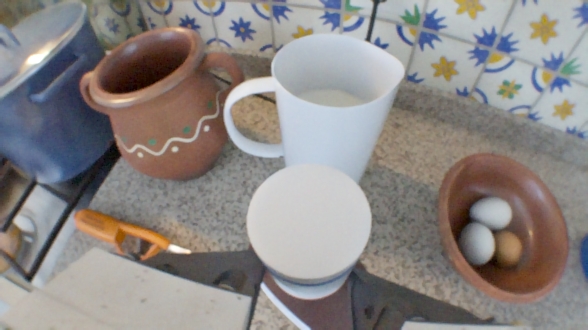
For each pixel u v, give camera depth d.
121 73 0.293
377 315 0.077
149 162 0.290
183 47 0.299
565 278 0.267
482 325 0.062
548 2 0.226
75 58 0.293
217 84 0.321
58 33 0.268
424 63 0.369
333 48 0.264
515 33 0.275
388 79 0.249
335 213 0.090
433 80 0.385
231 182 0.377
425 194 0.353
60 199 0.399
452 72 0.361
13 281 0.056
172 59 0.327
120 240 0.326
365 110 0.203
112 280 0.053
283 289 0.131
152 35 0.293
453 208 0.314
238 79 0.283
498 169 0.302
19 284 0.056
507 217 0.279
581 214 0.312
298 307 0.144
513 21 0.265
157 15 0.450
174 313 0.050
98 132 0.368
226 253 0.102
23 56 0.245
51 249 0.349
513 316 0.254
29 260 0.334
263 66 0.464
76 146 0.343
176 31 0.288
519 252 0.253
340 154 0.245
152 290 0.054
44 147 0.307
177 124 0.273
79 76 0.308
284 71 0.261
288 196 0.095
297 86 0.292
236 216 0.349
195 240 0.333
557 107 0.319
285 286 0.108
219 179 0.380
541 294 0.204
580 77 0.269
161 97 0.246
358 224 0.088
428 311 0.072
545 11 0.236
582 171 0.353
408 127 0.416
